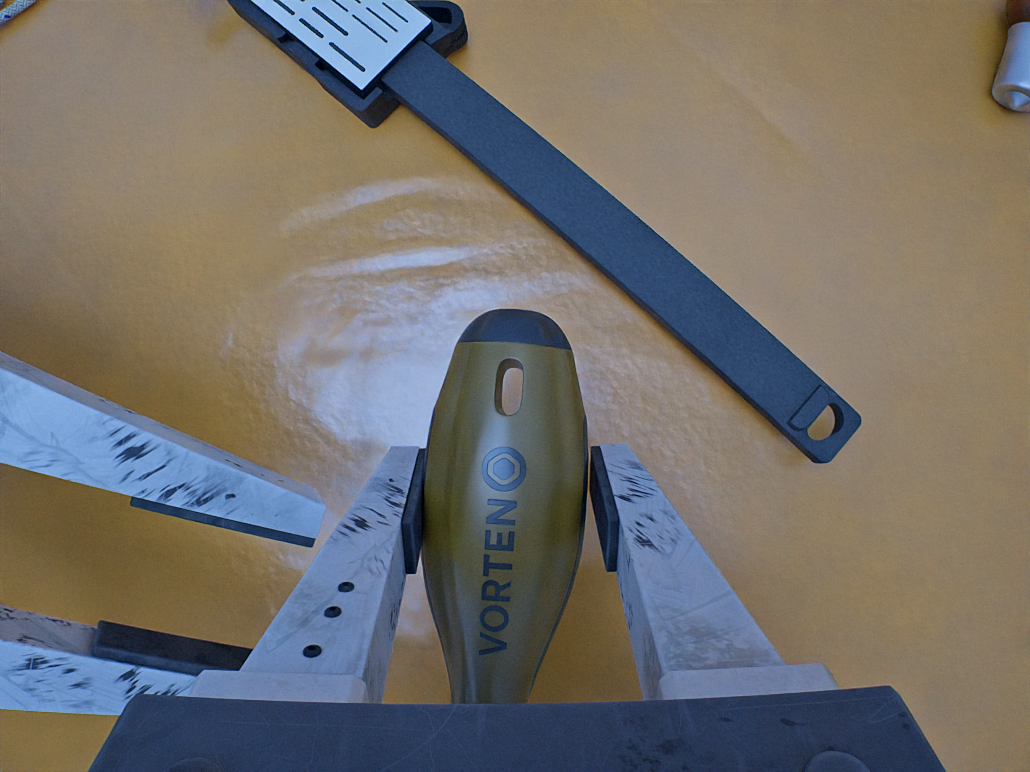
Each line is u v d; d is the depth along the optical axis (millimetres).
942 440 193
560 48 210
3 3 223
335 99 212
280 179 210
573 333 202
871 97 203
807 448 182
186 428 205
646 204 204
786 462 195
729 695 88
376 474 152
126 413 122
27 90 219
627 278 188
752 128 204
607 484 148
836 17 206
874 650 189
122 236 212
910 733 66
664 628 105
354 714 72
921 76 203
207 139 213
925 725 187
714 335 186
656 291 188
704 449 197
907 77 203
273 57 214
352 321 205
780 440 196
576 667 194
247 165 212
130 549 203
